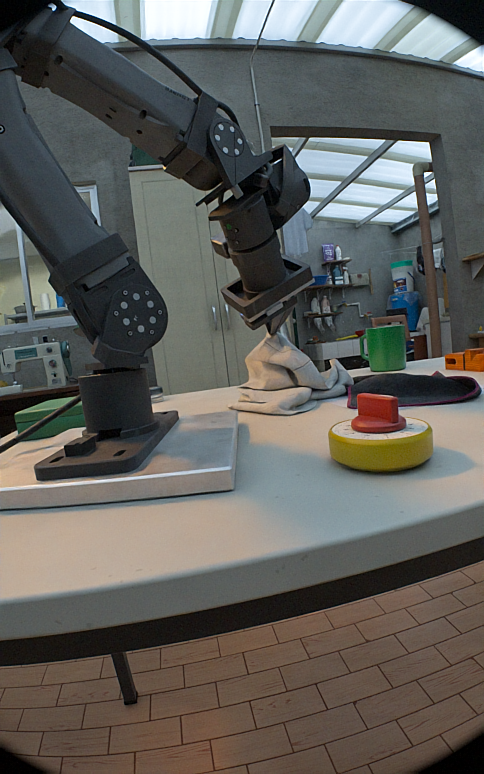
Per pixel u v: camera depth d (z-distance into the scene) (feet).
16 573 0.530
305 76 7.675
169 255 6.297
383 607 3.556
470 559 0.704
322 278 16.459
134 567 0.526
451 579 3.775
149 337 1.026
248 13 6.541
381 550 0.551
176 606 0.505
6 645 0.567
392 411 0.776
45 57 0.868
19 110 0.837
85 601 0.483
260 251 1.343
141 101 1.026
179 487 0.769
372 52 7.726
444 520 0.566
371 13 6.427
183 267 6.354
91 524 0.687
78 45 0.901
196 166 1.208
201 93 1.109
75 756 2.238
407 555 0.560
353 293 17.981
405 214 16.373
